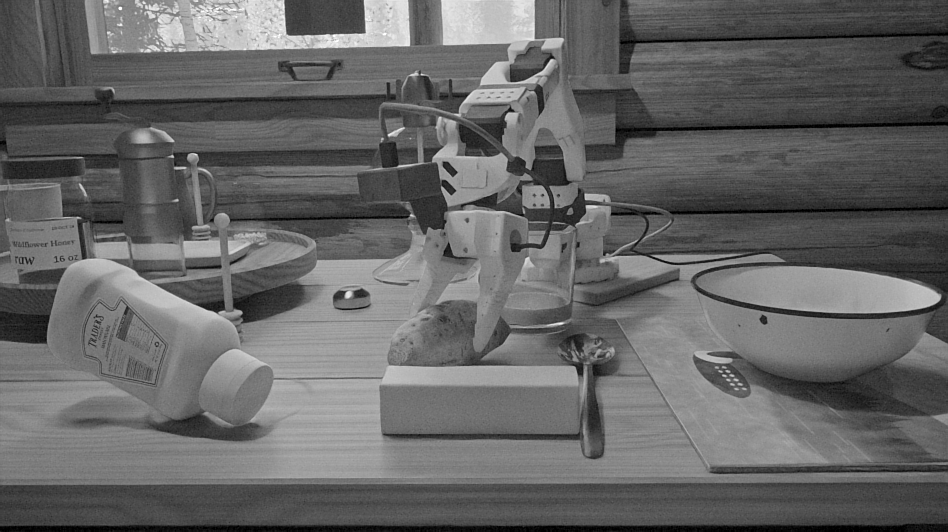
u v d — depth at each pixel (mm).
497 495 387
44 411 490
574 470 393
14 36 1283
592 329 650
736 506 384
